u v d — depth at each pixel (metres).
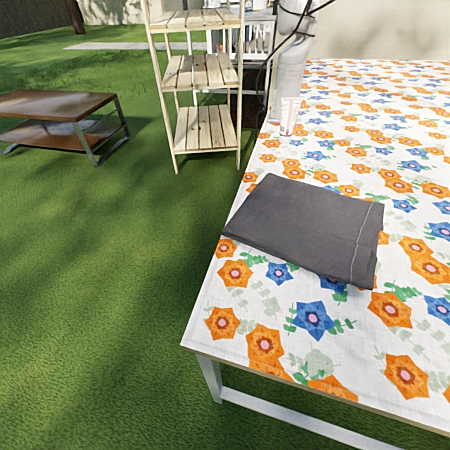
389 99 0.978
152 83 3.877
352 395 0.295
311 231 0.466
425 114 0.861
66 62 5.384
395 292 0.387
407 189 0.569
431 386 0.297
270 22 2.260
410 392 0.294
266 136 0.794
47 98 2.169
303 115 0.902
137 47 6.122
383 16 1.738
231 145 1.842
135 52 5.786
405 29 1.753
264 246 0.441
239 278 0.418
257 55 4.438
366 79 1.177
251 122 2.655
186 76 1.635
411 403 0.287
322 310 0.371
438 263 0.422
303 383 0.306
